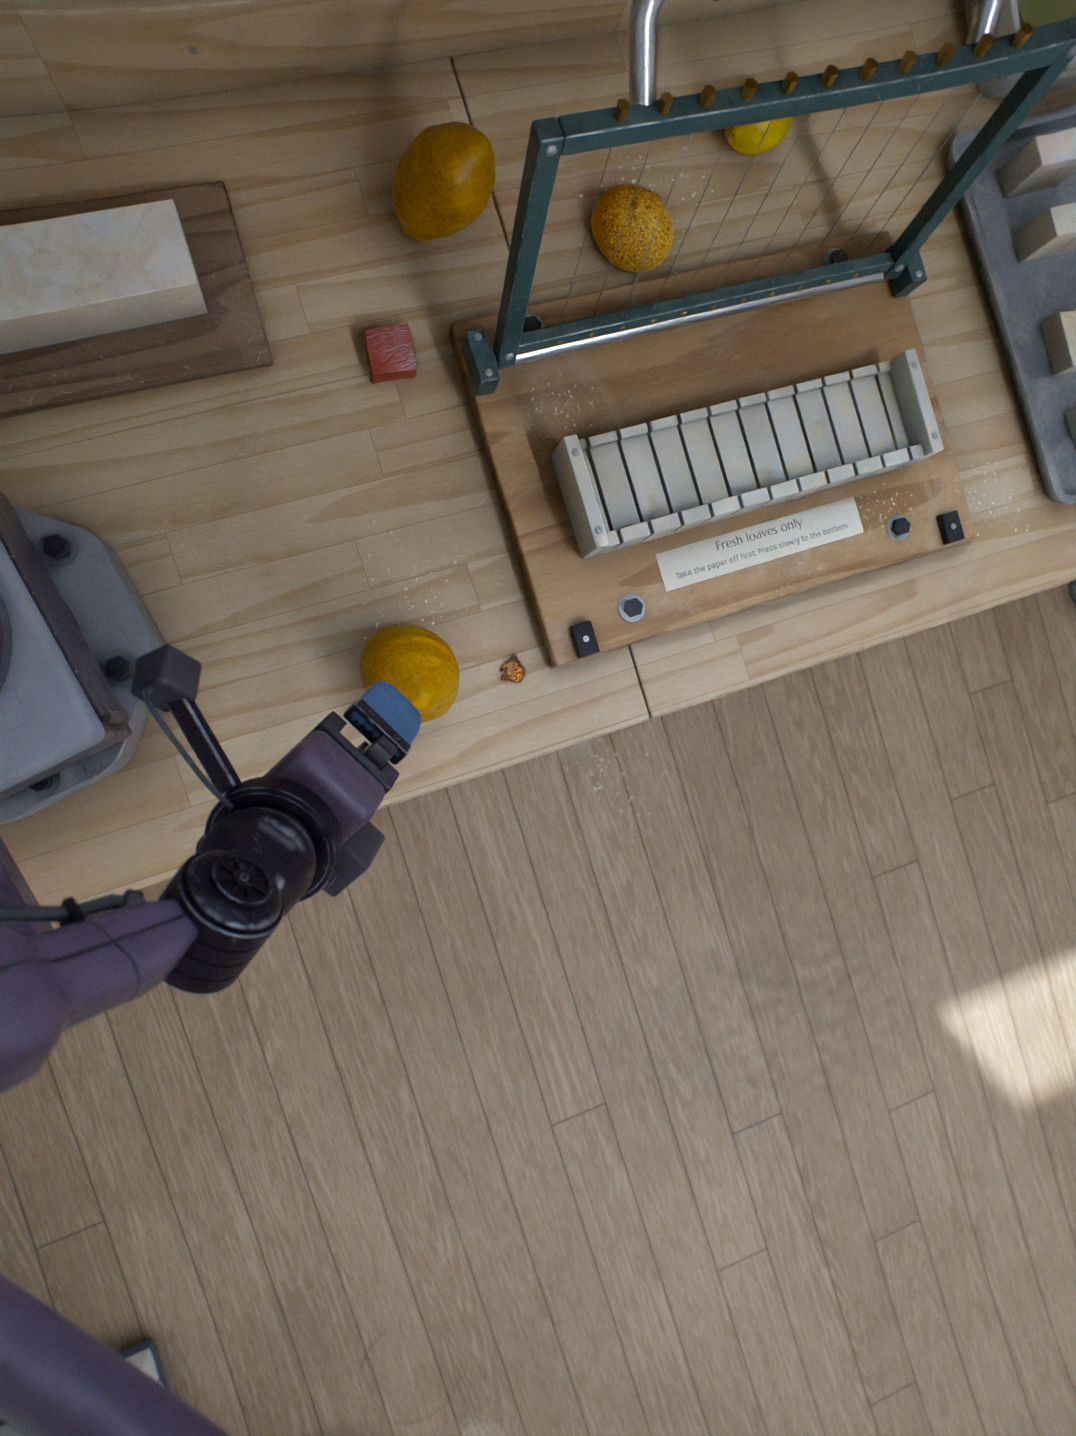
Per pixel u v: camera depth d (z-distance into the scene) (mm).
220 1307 1565
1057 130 945
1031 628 1932
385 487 796
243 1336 1573
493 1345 1666
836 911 1826
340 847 495
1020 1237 1909
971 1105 1887
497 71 822
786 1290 1793
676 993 1751
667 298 831
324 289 787
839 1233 1819
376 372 776
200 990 418
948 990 1878
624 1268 1722
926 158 917
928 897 1871
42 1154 1508
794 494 820
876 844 1847
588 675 834
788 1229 1795
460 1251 1656
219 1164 1568
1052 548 942
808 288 828
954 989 1881
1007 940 1910
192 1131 1560
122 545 749
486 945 1673
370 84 797
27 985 323
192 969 410
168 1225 1549
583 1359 1702
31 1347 329
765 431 825
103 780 744
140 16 678
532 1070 1689
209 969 412
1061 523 945
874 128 905
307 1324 1596
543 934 1696
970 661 1899
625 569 820
